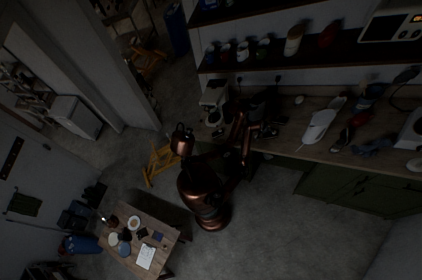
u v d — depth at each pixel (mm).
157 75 3682
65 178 3289
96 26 1832
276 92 1530
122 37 4252
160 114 3406
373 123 1209
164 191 2985
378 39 900
